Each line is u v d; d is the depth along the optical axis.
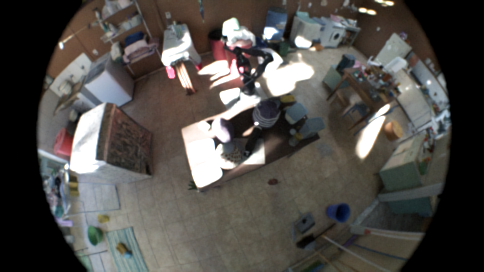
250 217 1.497
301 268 1.071
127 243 1.173
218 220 1.469
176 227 1.391
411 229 1.095
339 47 3.422
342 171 1.738
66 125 1.520
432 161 0.848
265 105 1.013
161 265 1.121
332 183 1.666
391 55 2.104
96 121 0.938
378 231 0.859
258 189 1.649
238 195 1.613
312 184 1.670
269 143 1.089
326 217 1.464
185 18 1.886
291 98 1.248
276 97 1.296
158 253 1.197
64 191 0.601
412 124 2.174
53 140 1.101
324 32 2.873
